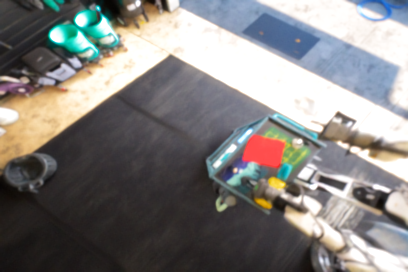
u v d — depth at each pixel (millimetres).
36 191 1427
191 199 1530
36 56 1452
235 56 1895
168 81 1813
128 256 1421
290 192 1547
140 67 1858
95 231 1465
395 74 1847
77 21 1502
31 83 1635
